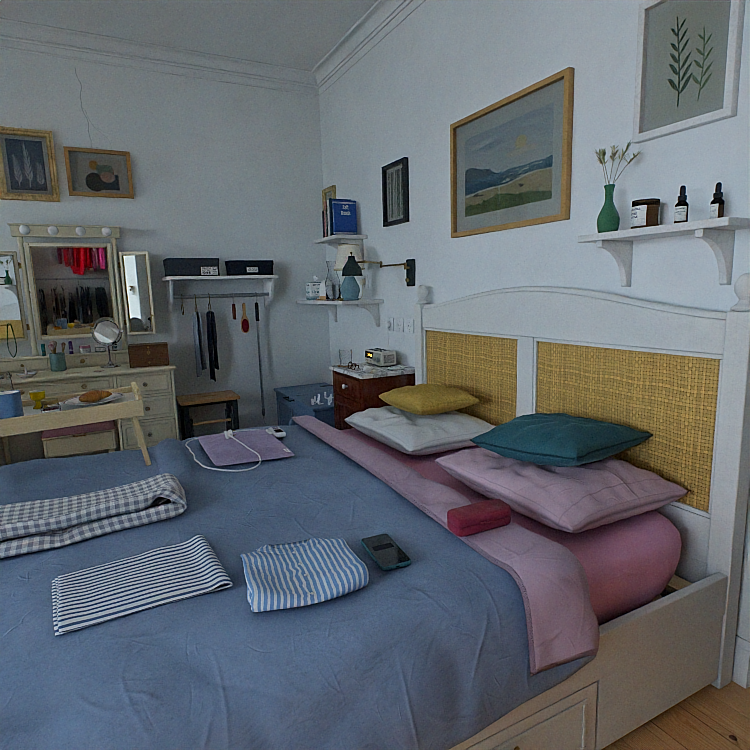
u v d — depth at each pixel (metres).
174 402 3.243
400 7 2.798
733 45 1.402
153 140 3.413
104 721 0.790
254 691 0.881
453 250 2.624
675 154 1.598
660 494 1.529
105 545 1.350
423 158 2.774
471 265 2.511
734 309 1.409
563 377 1.994
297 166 3.866
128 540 1.369
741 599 1.556
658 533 1.468
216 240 3.672
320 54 3.475
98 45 3.187
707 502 1.554
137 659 0.923
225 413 3.749
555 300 1.970
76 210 3.268
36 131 3.101
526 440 1.623
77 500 1.565
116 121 3.304
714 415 1.510
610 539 1.436
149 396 3.173
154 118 3.399
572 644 1.110
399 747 0.930
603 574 1.309
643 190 1.701
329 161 3.828
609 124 1.785
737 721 1.441
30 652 0.937
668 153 1.616
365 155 3.335
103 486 1.771
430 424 2.187
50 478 1.836
